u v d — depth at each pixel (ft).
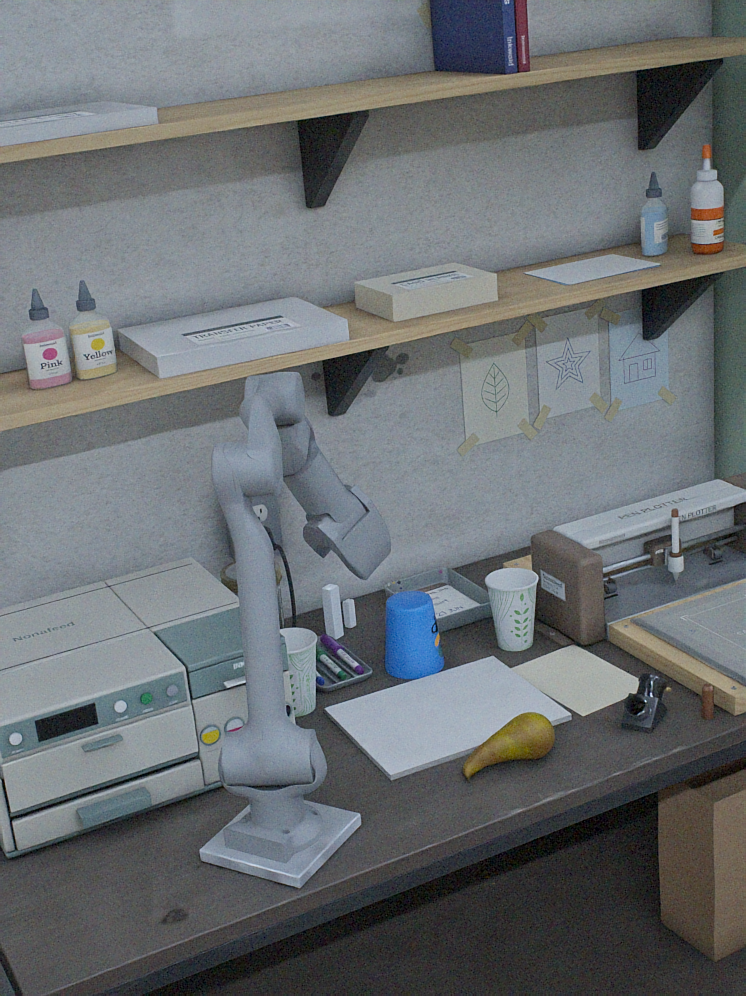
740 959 7.717
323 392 7.597
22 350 6.801
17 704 5.856
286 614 7.872
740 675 6.595
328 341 6.712
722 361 8.704
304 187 7.211
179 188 6.932
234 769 5.643
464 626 7.571
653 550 7.523
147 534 7.359
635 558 7.522
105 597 6.779
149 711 6.012
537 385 8.214
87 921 5.503
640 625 7.157
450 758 6.344
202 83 6.841
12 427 6.130
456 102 7.482
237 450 5.481
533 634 7.414
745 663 6.715
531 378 8.182
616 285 7.370
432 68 7.366
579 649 7.208
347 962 7.981
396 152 7.404
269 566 5.569
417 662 7.051
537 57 7.522
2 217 6.588
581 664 7.061
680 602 7.383
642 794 6.235
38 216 6.661
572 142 7.872
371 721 6.676
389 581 8.122
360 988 7.772
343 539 6.572
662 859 7.891
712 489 7.767
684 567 7.775
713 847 7.463
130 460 7.205
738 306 8.457
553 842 8.857
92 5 6.510
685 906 7.819
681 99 7.652
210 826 6.033
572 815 6.079
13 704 5.859
